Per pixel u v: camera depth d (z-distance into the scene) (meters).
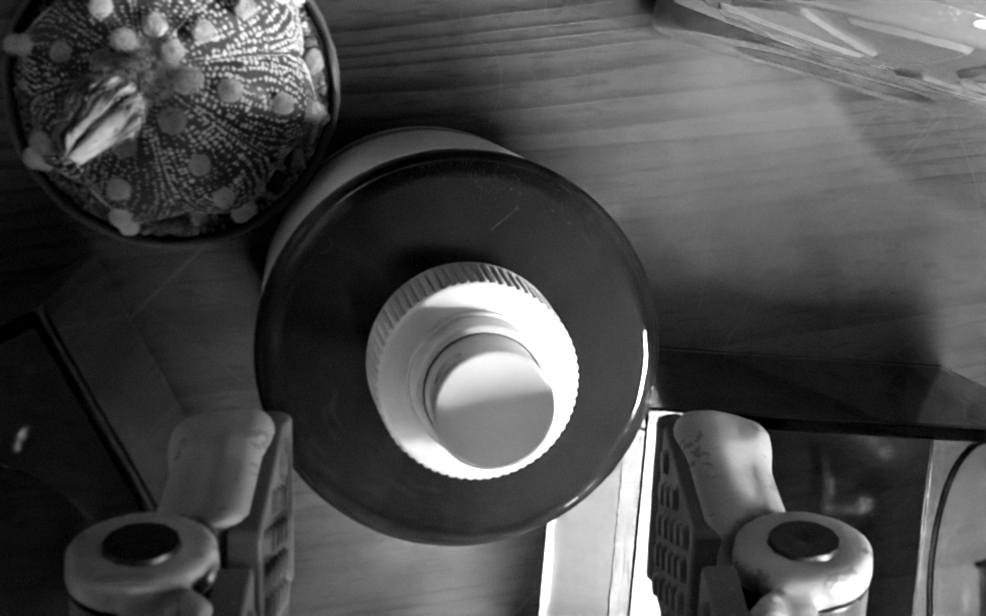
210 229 0.332
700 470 0.220
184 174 0.305
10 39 0.311
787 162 0.393
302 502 0.379
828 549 0.205
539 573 0.391
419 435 0.256
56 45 0.299
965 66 0.299
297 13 0.322
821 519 0.211
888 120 0.397
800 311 0.397
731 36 0.343
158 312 0.369
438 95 0.377
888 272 0.400
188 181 0.306
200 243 0.330
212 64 0.302
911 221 0.400
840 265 0.398
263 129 0.309
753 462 0.224
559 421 0.260
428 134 0.331
